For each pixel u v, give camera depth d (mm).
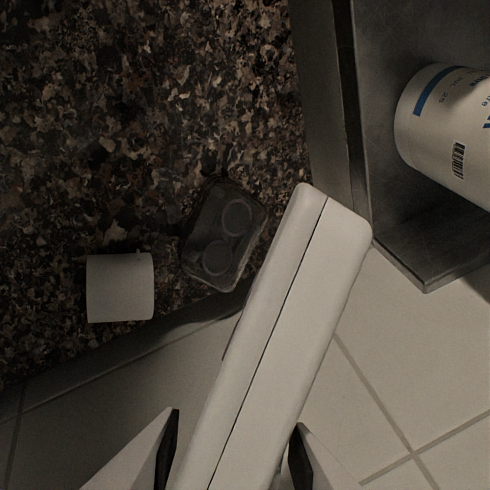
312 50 501
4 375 415
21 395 453
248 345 114
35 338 412
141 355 451
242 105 397
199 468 117
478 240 429
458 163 362
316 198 115
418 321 386
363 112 433
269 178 427
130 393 413
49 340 417
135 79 366
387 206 476
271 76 396
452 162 369
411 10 413
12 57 336
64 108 358
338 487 95
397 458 299
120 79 362
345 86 447
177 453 348
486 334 356
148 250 416
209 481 116
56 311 410
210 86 384
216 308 476
